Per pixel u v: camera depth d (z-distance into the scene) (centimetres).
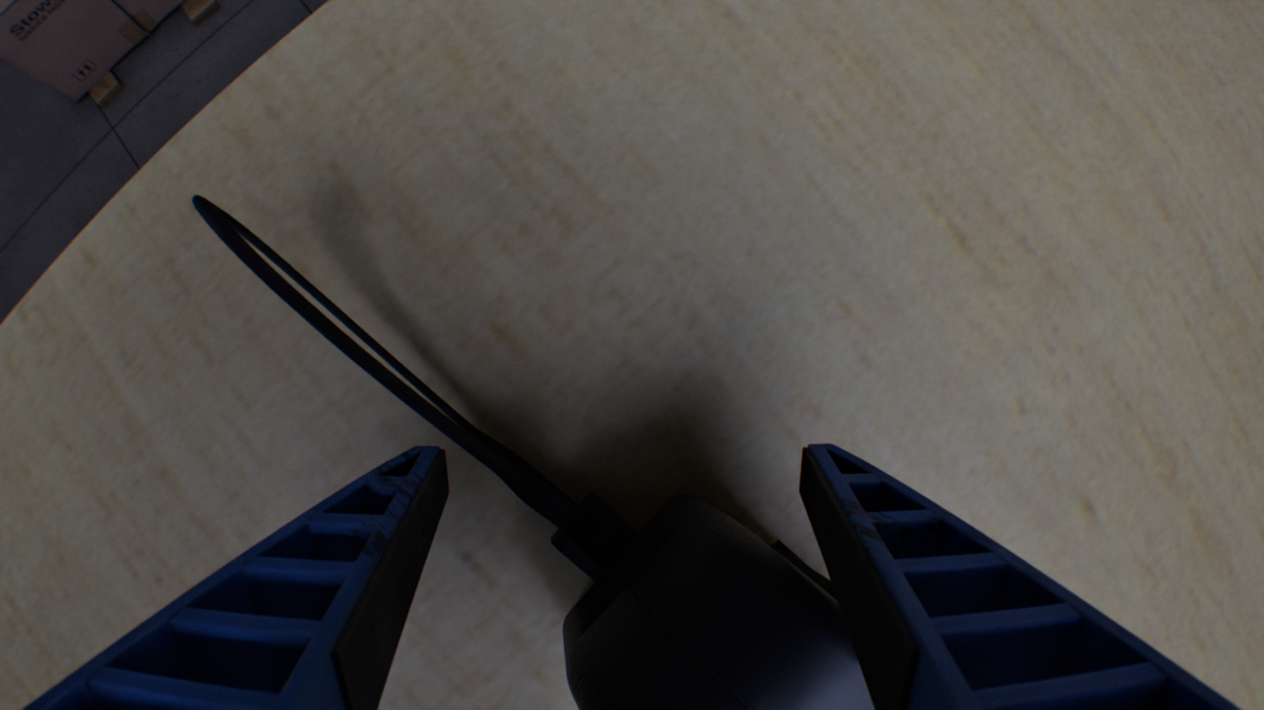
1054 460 20.1
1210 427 20.6
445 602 18.7
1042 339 20.2
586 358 19.2
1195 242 20.8
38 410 18.0
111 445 18.1
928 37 20.3
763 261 19.6
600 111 19.5
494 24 19.4
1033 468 20.0
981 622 8.9
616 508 19.1
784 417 19.5
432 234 19.0
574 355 19.2
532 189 19.3
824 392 19.6
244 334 18.6
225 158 18.7
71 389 18.1
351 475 18.6
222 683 9.1
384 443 18.7
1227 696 20.3
